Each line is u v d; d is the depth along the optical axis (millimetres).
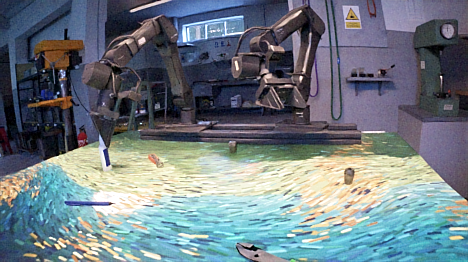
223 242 353
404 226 298
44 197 471
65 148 3170
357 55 1908
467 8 1430
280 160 695
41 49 2106
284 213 421
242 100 6714
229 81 6022
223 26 6681
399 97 1838
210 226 399
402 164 540
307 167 623
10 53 3857
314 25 813
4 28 3659
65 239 323
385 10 1721
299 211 421
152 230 388
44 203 441
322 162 645
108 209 454
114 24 6223
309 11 784
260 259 296
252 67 719
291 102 726
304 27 859
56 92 3201
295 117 869
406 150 631
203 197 509
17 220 351
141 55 7482
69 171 671
